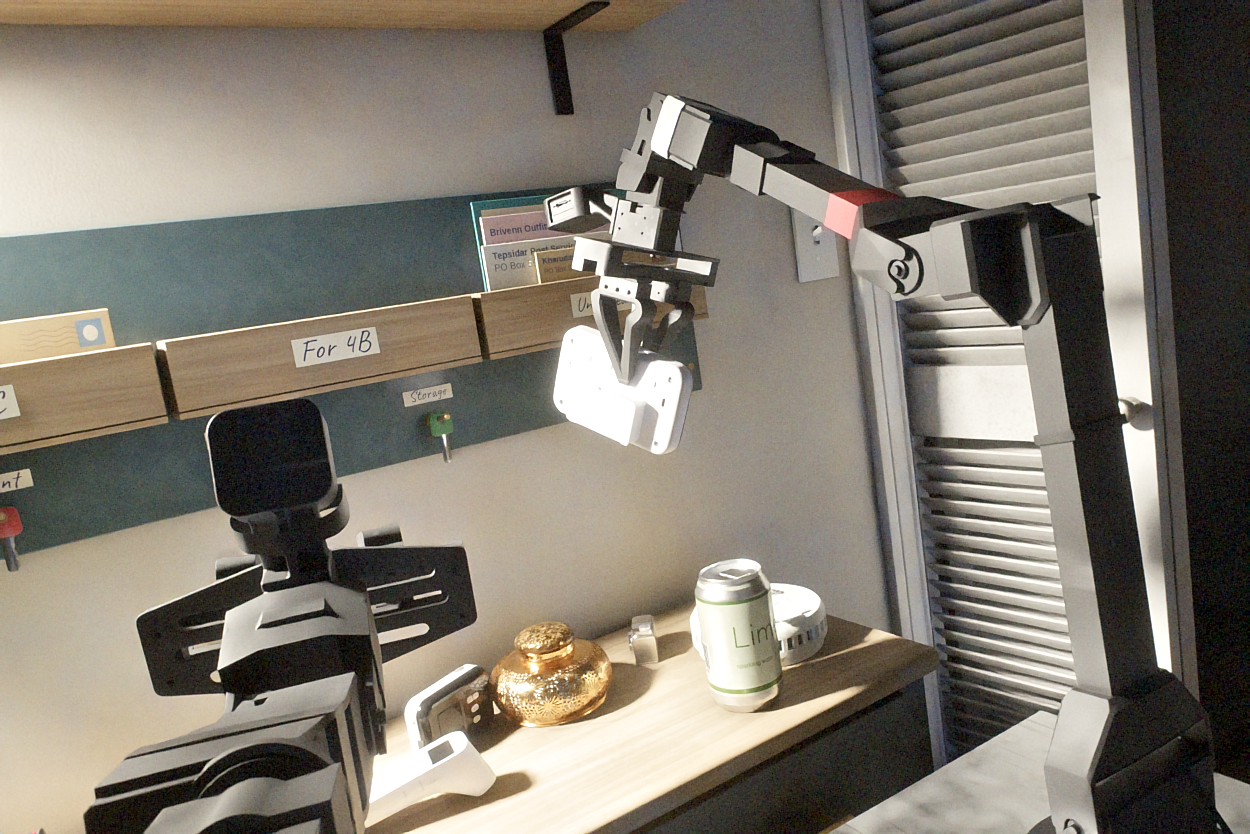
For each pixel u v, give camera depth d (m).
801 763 0.806
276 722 0.294
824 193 0.599
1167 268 1.105
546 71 1.005
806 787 0.810
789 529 1.224
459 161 0.955
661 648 0.990
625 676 0.934
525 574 1.015
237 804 0.232
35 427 0.720
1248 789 0.704
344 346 0.847
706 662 0.834
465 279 0.951
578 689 0.848
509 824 0.707
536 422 1.002
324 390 0.839
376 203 0.899
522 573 1.013
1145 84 1.067
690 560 1.137
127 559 0.804
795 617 0.901
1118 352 1.114
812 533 1.247
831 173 0.633
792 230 1.207
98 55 0.777
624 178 0.767
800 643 0.909
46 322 0.738
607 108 1.048
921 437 1.372
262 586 0.408
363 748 0.337
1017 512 1.265
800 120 1.206
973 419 1.277
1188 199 2.531
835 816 0.831
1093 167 1.111
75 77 0.769
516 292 0.939
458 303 0.906
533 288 0.949
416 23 0.904
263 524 0.409
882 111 1.299
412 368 0.884
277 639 0.371
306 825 0.223
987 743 0.816
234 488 0.398
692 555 1.139
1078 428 0.479
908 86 1.271
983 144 1.204
